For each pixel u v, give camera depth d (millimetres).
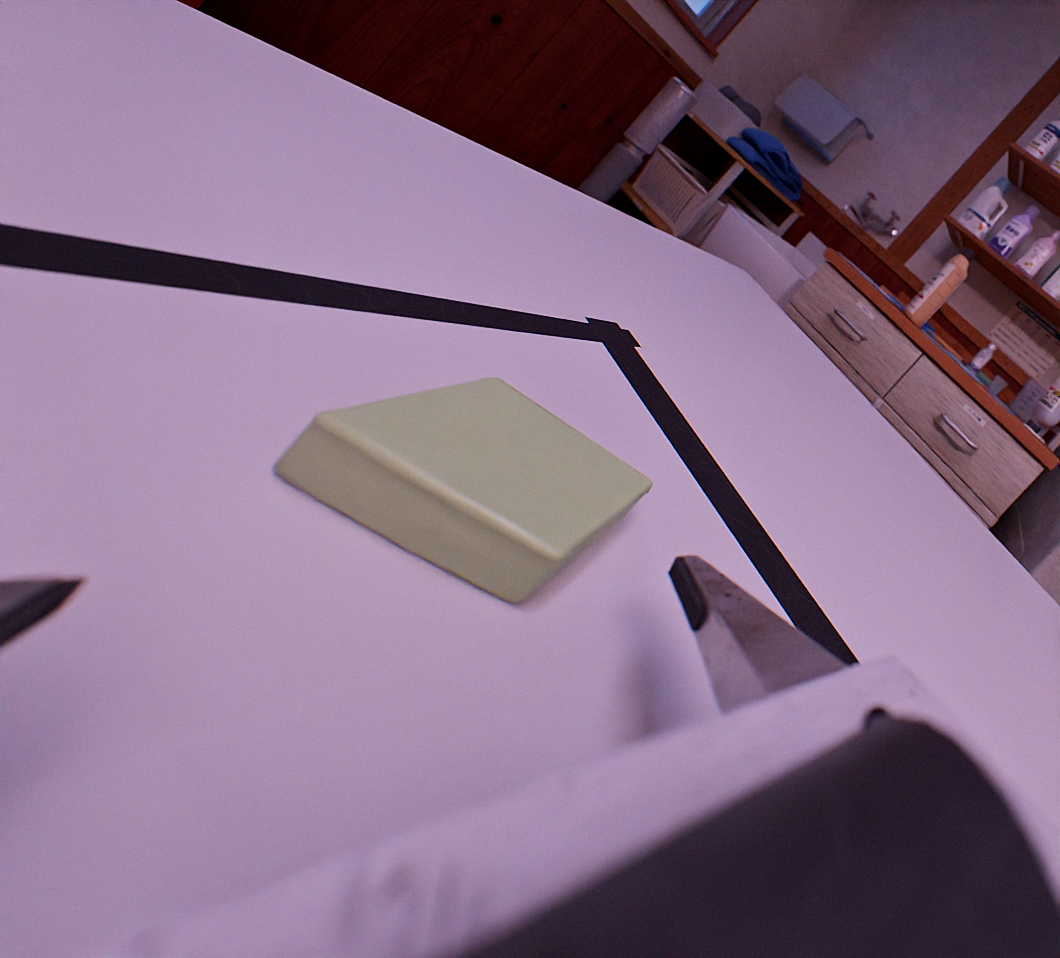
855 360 850
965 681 248
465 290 206
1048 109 1451
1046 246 1227
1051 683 325
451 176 278
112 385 100
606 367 238
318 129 221
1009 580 439
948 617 292
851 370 848
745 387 347
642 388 246
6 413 86
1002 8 1563
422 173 257
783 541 229
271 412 117
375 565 108
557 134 1230
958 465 768
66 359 98
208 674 80
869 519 322
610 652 130
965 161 1477
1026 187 1373
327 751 82
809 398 437
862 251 1513
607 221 419
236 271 138
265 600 91
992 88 1515
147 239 128
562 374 208
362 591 102
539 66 1098
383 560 109
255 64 225
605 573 148
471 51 992
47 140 129
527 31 1038
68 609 75
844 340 863
